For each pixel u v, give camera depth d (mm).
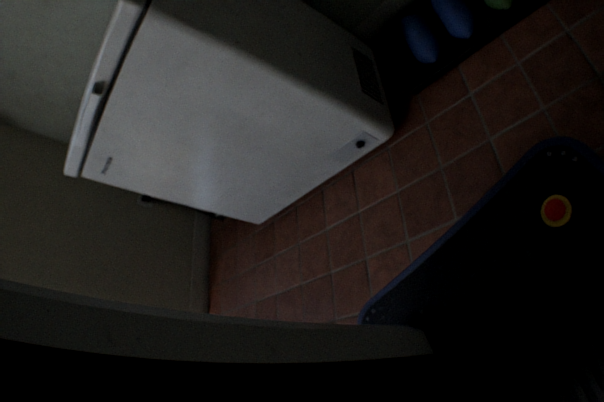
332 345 424
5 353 207
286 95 887
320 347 411
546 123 722
